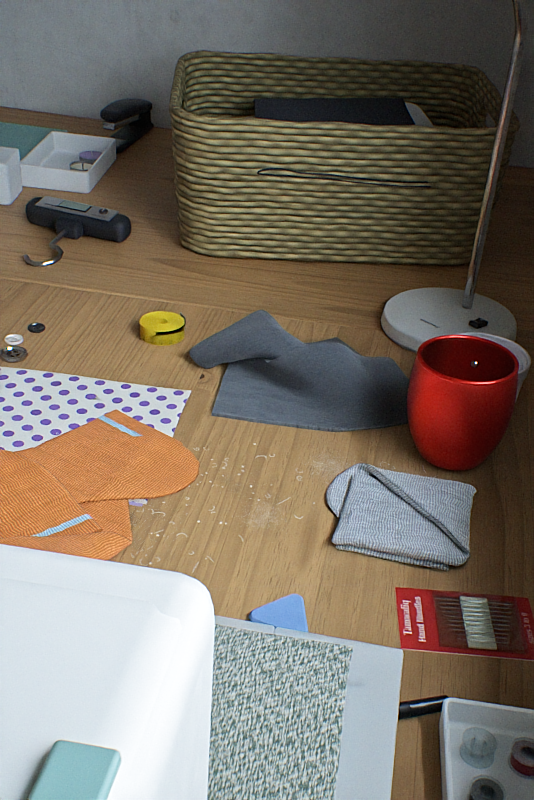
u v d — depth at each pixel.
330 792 0.505
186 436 0.916
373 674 0.573
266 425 0.938
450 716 0.652
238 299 1.156
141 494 0.831
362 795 0.507
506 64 1.546
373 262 1.252
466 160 1.179
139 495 0.829
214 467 0.878
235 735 0.531
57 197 1.383
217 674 0.565
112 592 0.320
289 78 1.409
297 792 0.504
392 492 0.845
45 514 0.798
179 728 0.295
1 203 1.347
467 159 1.178
